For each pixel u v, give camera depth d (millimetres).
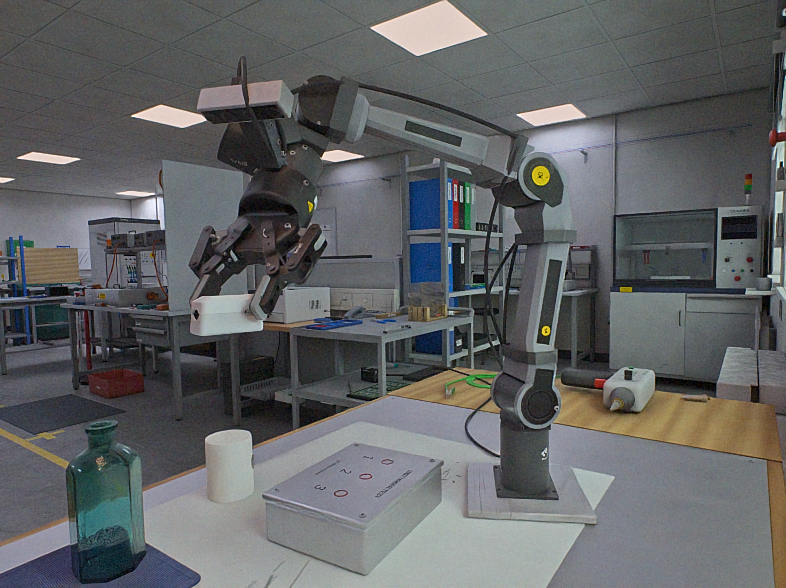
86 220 10167
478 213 6103
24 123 5073
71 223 9945
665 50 3593
